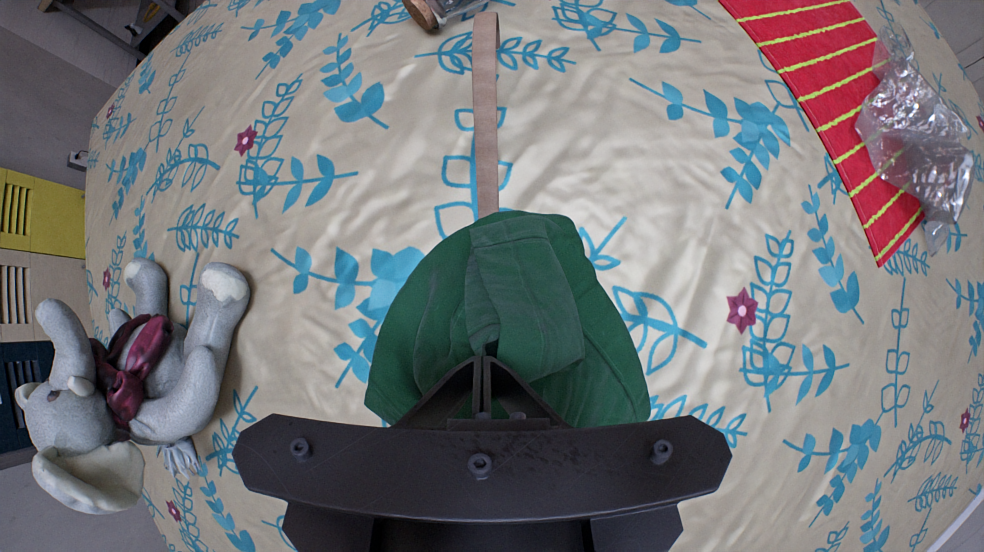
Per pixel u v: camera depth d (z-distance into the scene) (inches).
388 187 11.44
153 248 12.75
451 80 11.53
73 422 5.36
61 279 24.25
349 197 11.57
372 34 12.11
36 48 26.60
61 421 5.03
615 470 2.52
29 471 18.19
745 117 10.35
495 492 2.41
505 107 11.24
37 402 4.74
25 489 16.71
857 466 8.66
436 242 11.14
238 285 10.53
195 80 13.38
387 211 11.38
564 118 11.02
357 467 2.51
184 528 11.64
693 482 2.34
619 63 10.97
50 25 28.77
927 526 7.33
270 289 11.68
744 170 10.25
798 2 10.18
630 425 2.87
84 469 5.19
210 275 9.96
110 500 5.18
